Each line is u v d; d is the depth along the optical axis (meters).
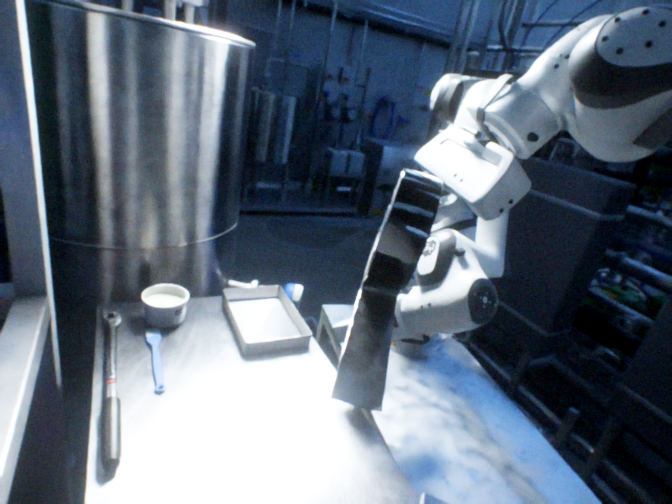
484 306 0.620
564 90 0.490
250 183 4.841
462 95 0.835
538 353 1.654
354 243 4.037
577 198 1.495
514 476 0.810
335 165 4.447
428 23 4.960
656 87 0.368
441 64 5.278
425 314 0.665
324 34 4.492
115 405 0.638
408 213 0.464
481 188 0.481
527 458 0.858
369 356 0.435
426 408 0.943
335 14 3.976
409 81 5.185
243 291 1.029
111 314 0.846
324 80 4.208
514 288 1.745
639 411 1.333
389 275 0.490
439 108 0.872
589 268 1.537
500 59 5.640
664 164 1.552
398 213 0.464
